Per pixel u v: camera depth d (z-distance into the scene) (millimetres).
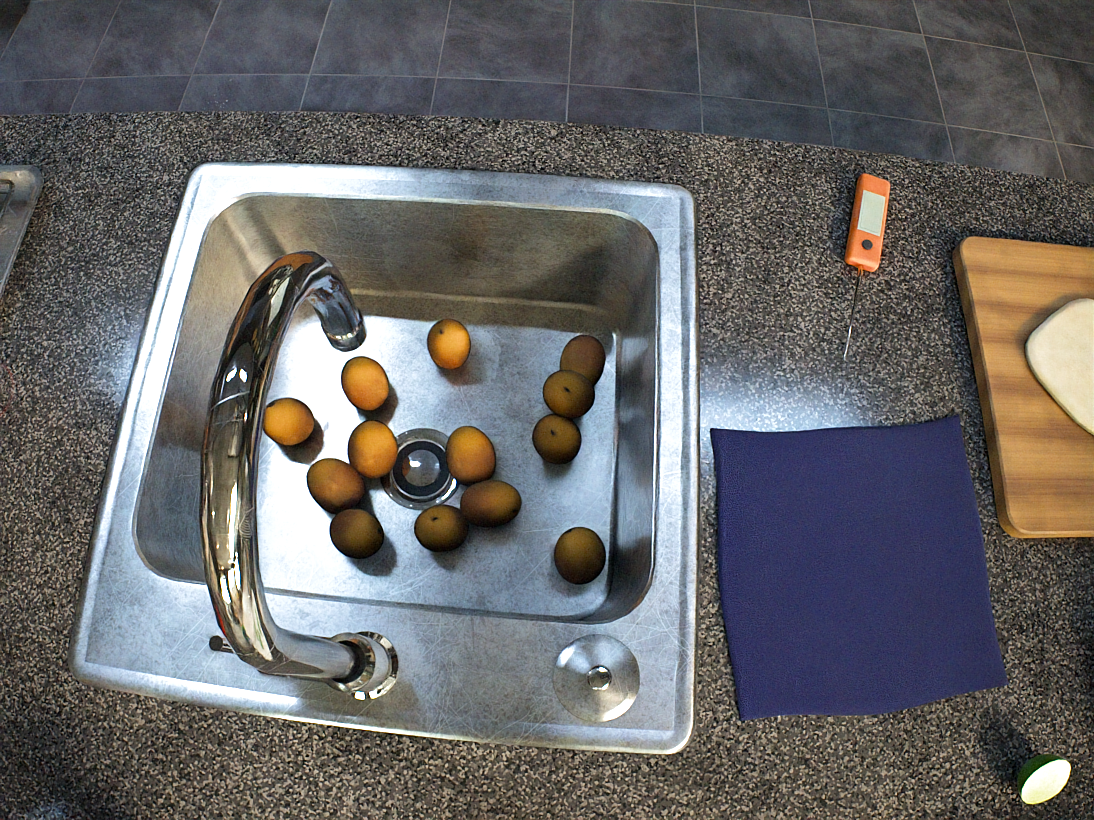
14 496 644
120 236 746
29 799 547
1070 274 700
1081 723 561
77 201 764
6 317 713
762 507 637
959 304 710
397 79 1973
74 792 551
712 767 562
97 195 766
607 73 1975
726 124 1911
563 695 577
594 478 824
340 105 1942
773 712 573
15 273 732
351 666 489
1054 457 630
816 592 609
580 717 572
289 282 333
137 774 558
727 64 1990
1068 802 538
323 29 2050
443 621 605
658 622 603
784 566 618
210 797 553
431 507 768
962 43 2042
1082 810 535
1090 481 621
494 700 582
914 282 719
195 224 746
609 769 563
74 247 742
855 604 605
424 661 593
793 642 594
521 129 787
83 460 657
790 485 643
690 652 592
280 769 563
